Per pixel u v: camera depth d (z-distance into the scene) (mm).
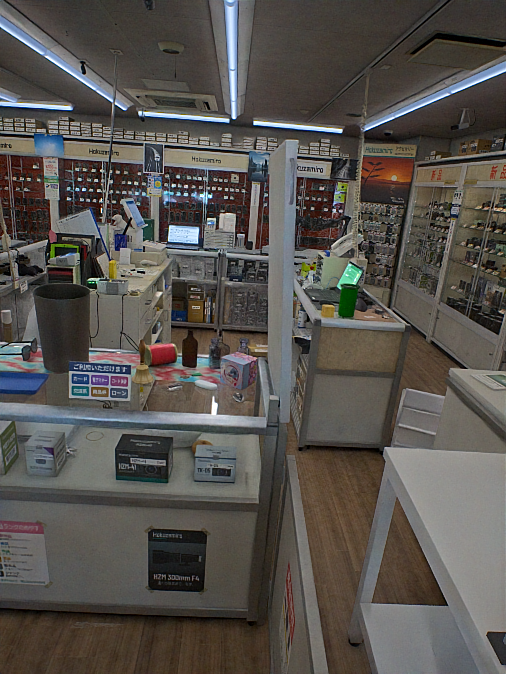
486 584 946
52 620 1692
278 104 4801
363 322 2692
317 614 925
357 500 2531
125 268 3688
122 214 6829
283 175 1238
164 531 1576
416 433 2825
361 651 1673
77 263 2844
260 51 2971
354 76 3398
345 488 2628
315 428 2924
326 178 6677
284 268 1274
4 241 4039
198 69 3576
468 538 1078
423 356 4984
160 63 3474
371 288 6820
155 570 1636
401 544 2226
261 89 4133
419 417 2788
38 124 6399
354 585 1967
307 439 2950
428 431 2786
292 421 3348
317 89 3942
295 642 1087
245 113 5570
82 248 2965
